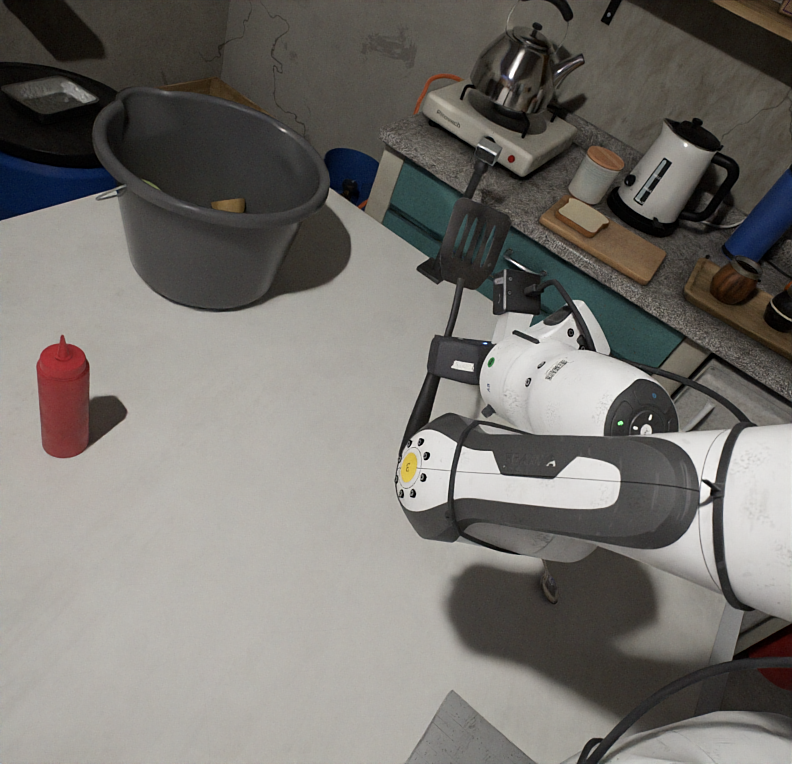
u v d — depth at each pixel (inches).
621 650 37.85
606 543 14.80
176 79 88.03
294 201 46.76
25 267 42.70
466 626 35.67
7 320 39.54
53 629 29.45
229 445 38.48
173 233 39.11
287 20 84.65
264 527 35.70
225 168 48.13
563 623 37.76
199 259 40.56
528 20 69.86
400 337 49.89
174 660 30.08
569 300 23.61
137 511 34.12
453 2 72.94
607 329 59.87
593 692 35.59
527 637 36.43
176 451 37.14
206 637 31.13
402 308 52.36
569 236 56.96
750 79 62.56
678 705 36.76
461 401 47.30
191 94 44.64
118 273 44.92
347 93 85.10
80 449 34.95
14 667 28.15
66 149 60.72
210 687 29.81
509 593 37.90
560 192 63.26
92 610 30.41
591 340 23.40
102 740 27.40
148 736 27.94
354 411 43.33
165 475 35.94
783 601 12.90
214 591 32.63
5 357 37.81
